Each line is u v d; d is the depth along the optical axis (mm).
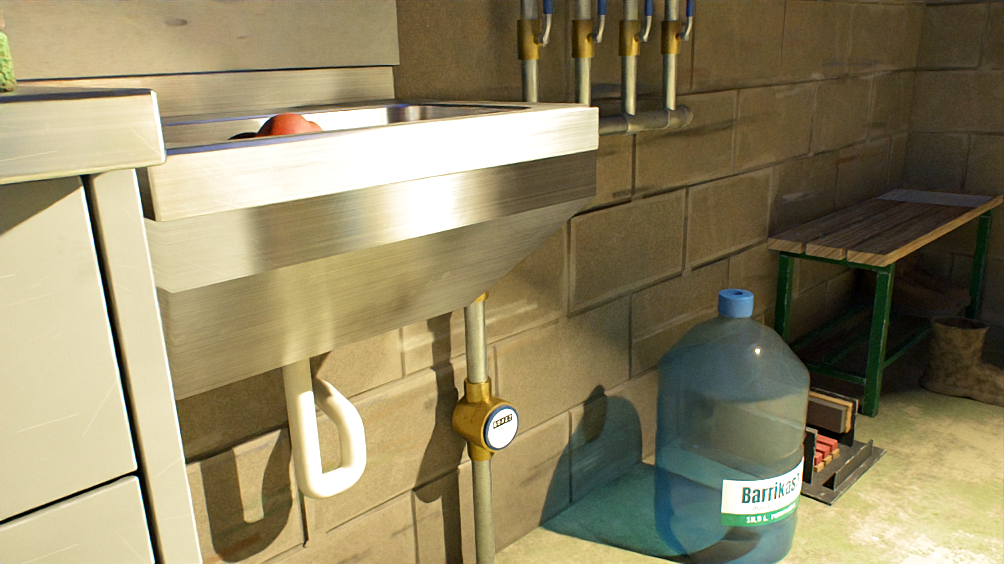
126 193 334
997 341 2387
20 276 311
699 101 1653
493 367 1359
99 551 354
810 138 2071
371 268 697
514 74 1257
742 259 1924
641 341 1668
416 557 1312
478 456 1270
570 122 800
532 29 1172
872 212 2198
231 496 1033
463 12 1157
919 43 2503
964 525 1489
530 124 759
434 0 1115
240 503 1045
